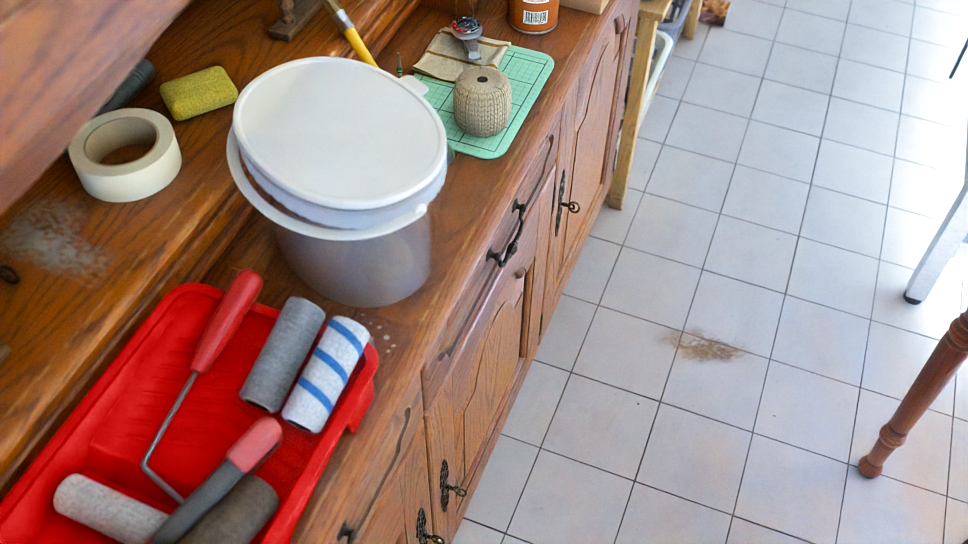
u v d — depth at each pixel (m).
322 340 0.863
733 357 2.019
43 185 0.981
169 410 0.875
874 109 2.593
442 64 1.278
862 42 2.806
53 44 0.505
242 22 1.183
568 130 1.444
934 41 2.821
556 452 1.857
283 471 0.839
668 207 2.318
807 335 2.063
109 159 1.009
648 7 1.849
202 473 0.839
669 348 2.032
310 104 0.943
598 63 1.542
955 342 1.465
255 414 0.872
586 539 1.736
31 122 0.507
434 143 0.907
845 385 1.976
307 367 0.853
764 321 2.086
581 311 2.095
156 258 0.917
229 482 0.768
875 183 2.393
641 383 1.970
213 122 1.053
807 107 2.591
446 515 1.438
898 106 2.605
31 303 0.876
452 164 1.156
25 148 0.510
